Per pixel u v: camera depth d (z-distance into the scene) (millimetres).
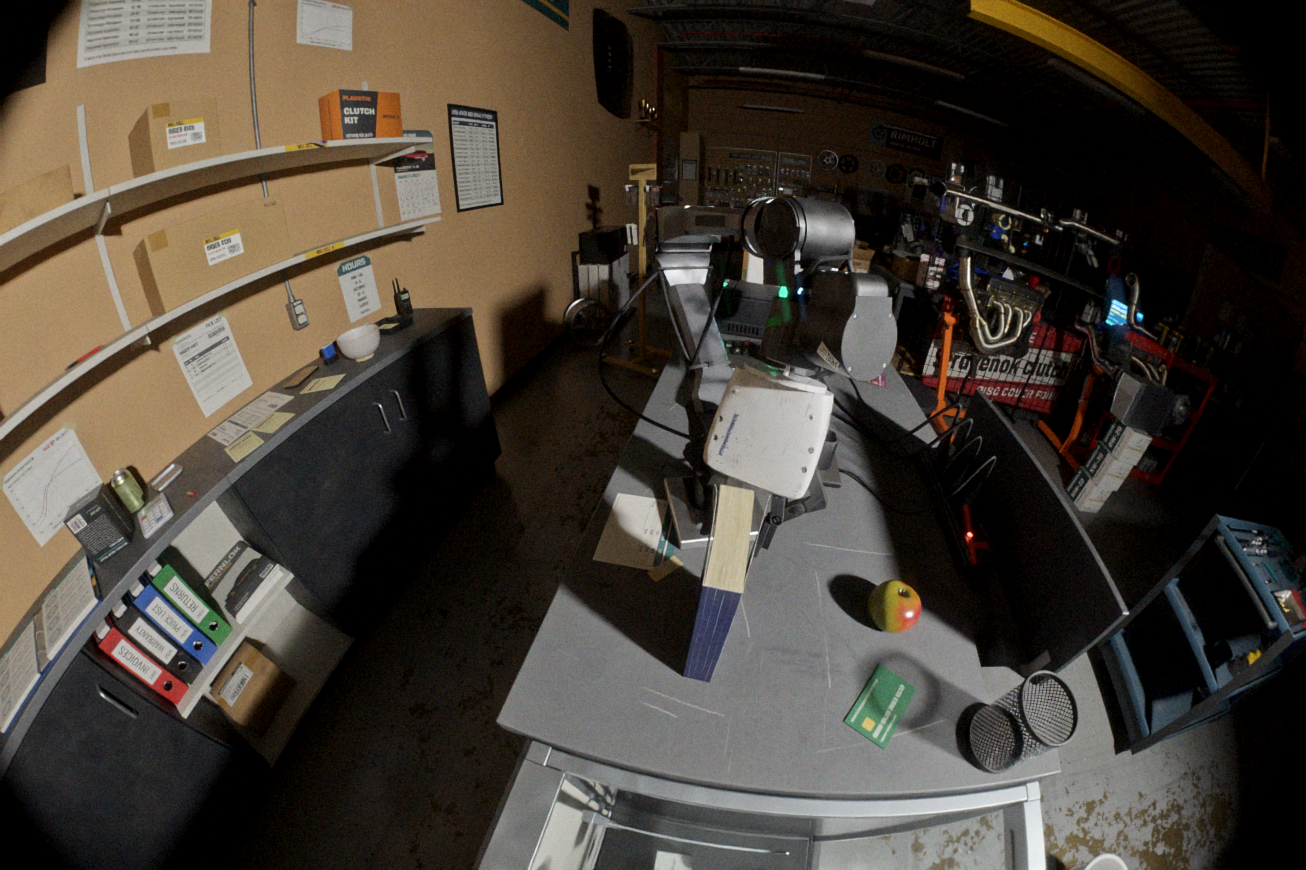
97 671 269
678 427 751
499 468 2133
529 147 2327
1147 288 2765
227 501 798
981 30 2135
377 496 1251
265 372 1044
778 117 6938
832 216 256
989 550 435
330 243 1042
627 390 2842
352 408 1095
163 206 514
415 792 837
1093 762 626
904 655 371
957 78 2553
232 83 531
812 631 411
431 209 1674
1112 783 518
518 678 369
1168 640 735
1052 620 306
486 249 2210
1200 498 1576
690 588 468
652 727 332
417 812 786
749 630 418
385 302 1561
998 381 2507
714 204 8533
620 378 2996
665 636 416
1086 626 249
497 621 1389
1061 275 1823
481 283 2247
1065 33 580
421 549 1517
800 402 310
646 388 2867
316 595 992
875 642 390
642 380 2969
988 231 2026
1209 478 1775
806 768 287
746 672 377
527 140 2278
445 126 1552
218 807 454
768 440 329
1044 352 2231
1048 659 290
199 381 793
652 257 511
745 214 312
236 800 523
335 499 1062
